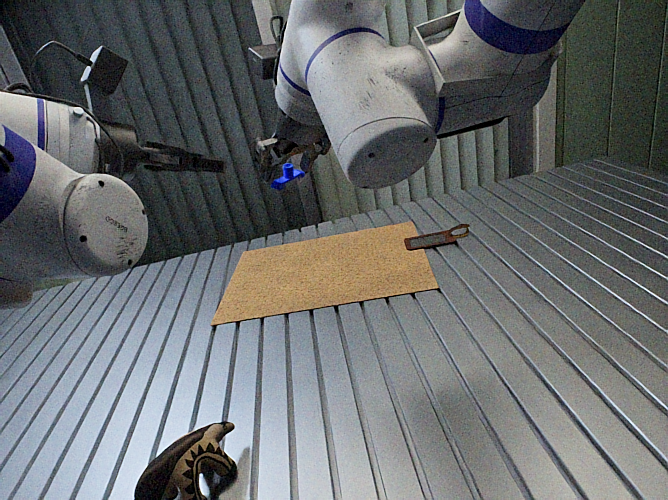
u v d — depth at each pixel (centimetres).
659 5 146.7
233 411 66.0
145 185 171.2
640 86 158.2
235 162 172.0
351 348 73.8
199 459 52.0
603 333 64.7
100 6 143.9
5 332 106.4
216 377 74.2
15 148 33.3
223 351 80.6
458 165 182.7
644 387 54.7
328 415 63.1
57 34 132.7
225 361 77.7
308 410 63.1
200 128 149.9
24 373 88.9
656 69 156.2
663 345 60.1
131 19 146.5
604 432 50.3
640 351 61.4
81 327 100.5
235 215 181.2
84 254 37.7
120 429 67.4
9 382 85.8
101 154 51.2
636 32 149.7
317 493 51.0
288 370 73.8
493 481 47.9
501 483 47.5
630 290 72.2
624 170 118.8
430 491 48.6
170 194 158.5
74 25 132.4
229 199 162.0
